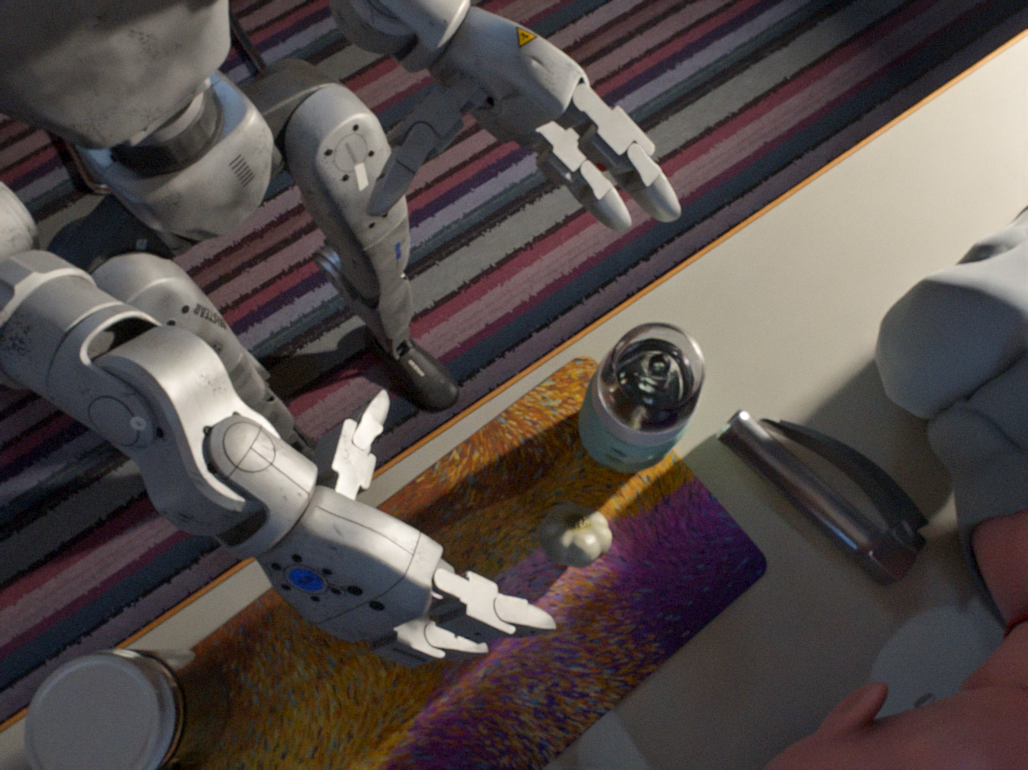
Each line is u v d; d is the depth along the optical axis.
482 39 0.450
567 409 0.604
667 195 0.497
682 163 1.525
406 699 0.542
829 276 0.642
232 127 0.651
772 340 0.625
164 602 1.276
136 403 0.361
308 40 1.605
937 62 1.603
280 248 1.465
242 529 0.427
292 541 0.394
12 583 1.282
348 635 0.439
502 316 1.428
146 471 0.384
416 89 1.571
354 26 0.448
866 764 0.411
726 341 0.625
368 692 0.543
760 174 1.520
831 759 0.429
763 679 0.550
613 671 0.549
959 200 0.664
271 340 1.411
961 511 0.528
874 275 0.643
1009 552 0.493
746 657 0.554
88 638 1.258
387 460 1.348
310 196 0.780
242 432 0.383
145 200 0.633
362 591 0.406
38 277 0.377
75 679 0.426
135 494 1.327
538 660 0.550
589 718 0.539
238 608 0.562
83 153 0.646
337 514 0.403
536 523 0.579
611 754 0.535
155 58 0.518
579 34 1.614
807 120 1.557
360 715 0.539
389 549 0.403
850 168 0.673
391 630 0.458
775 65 1.596
